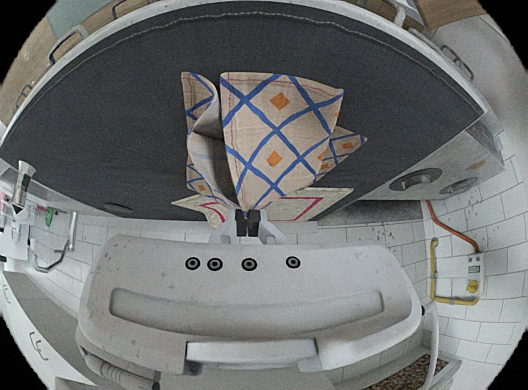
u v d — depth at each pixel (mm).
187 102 102
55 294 362
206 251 89
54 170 142
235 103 101
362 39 57
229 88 92
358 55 68
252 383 351
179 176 223
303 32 60
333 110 103
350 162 194
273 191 150
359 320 62
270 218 513
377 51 62
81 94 63
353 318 65
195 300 66
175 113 112
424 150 151
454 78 54
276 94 100
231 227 123
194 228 571
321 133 125
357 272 86
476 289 227
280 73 87
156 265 76
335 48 67
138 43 51
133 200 324
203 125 118
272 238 114
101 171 181
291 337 57
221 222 420
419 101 88
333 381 420
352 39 59
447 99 74
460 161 215
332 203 363
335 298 75
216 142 136
